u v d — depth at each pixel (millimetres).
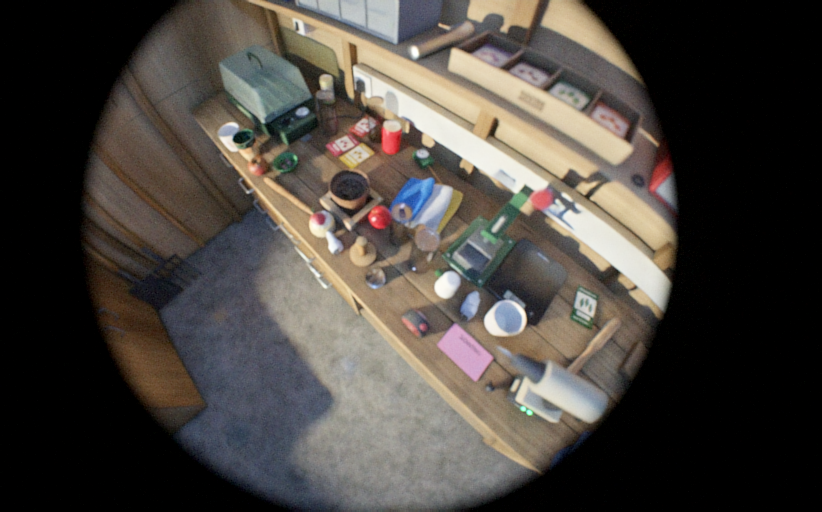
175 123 1175
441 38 511
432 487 1112
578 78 437
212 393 1327
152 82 980
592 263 763
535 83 442
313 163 963
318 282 1657
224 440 1207
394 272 752
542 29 486
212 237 1816
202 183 1500
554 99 388
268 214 1819
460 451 1196
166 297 1550
